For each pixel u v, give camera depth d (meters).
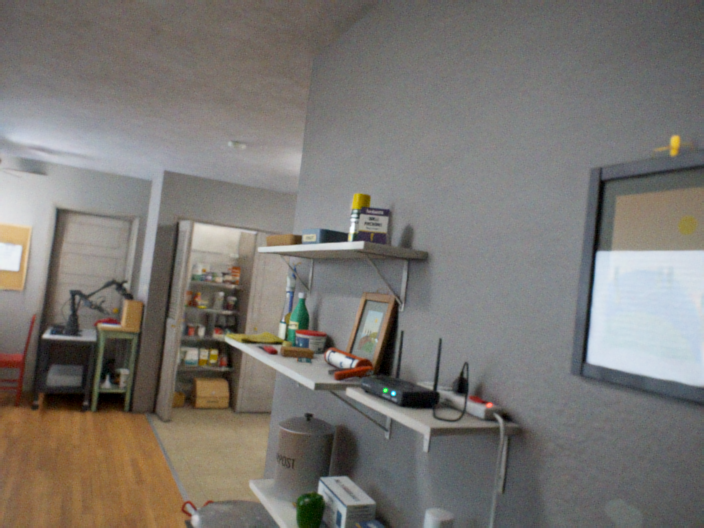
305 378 1.392
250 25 2.226
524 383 1.122
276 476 1.698
